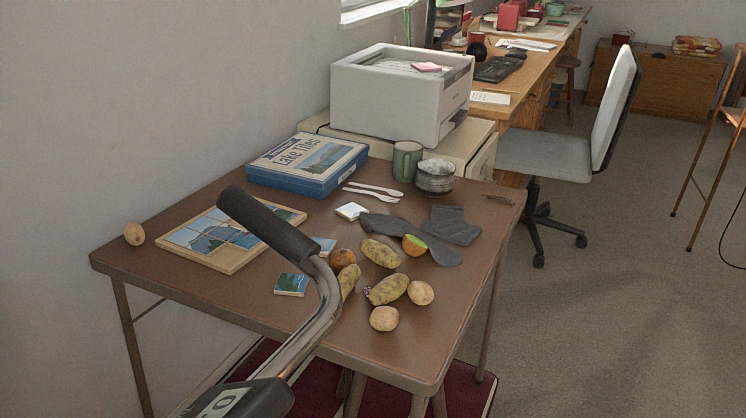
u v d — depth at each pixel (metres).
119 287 1.148
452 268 1.107
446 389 1.730
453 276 1.083
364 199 1.357
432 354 0.889
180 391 1.573
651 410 1.699
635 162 3.459
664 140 3.833
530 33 3.139
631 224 2.744
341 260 1.072
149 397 1.325
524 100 2.267
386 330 0.916
